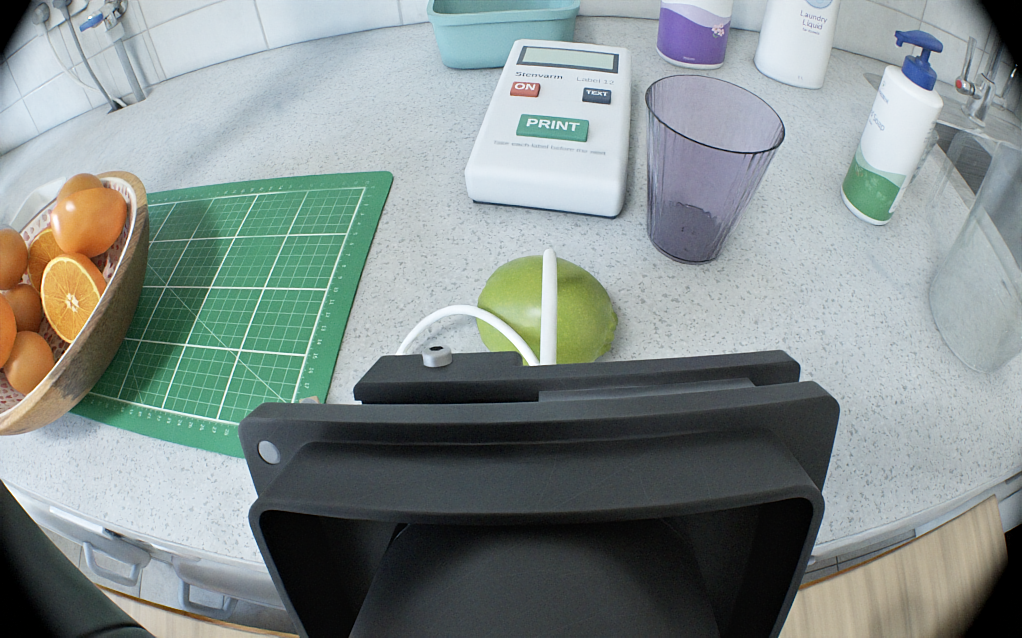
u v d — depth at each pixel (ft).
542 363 0.468
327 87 1.639
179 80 1.953
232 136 1.510
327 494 0.212
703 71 1.603
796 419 0.239
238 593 1.382
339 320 1.005
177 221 1.248
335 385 0.925
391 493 0.214
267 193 1.275
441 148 1.345
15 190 1.649
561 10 1.412
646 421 0.245
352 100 1.557
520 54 1.342
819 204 1.171
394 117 1.463
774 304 0.986
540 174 1.086
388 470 0.233
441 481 0.223
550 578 0.168
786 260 1.057
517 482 0.219
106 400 0.897
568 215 1.162
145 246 0.919
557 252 1.095
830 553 2.481
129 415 0.876
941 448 0.736
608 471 0.220
